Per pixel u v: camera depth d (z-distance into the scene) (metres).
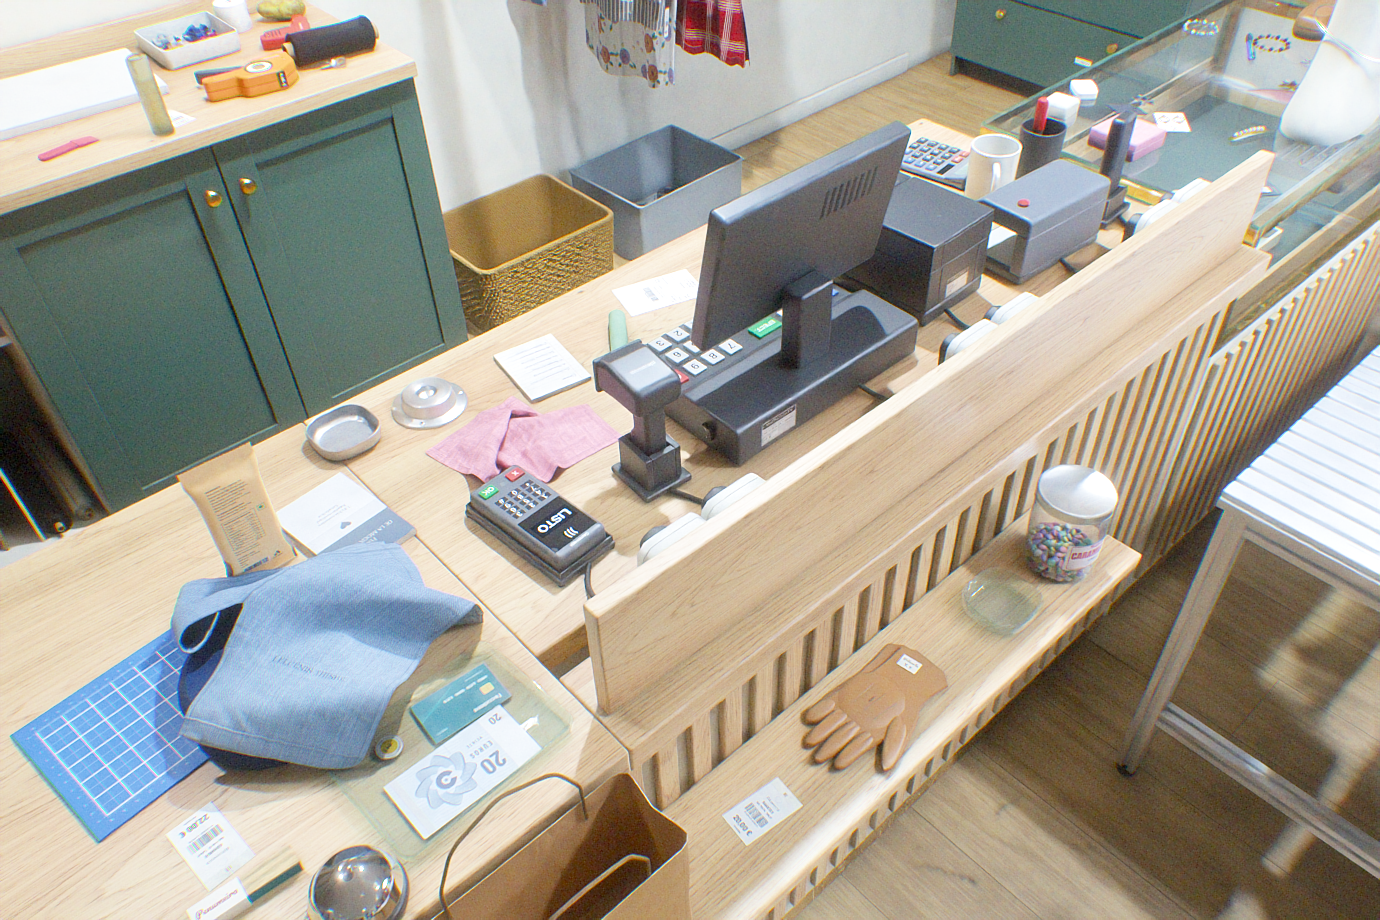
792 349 1.361
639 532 1.253
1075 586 1.433
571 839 1.029
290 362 2.531
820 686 1.325
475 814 0.994
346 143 2.362
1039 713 2.131
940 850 1.926
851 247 1.374
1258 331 1.912
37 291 2.076
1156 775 2.025
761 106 3.936
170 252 2.219
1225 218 1.555
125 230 2.137
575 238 3.084
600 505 1.287
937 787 2.017
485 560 1.226
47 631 1.167
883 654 1.353
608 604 0.973
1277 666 2.200
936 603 1.417
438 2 2.885
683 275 1.650
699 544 1.025
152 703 1.091
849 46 4.103
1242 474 1.572
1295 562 1.523
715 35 3.019
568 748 1.042
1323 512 1.512
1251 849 1.915
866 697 1.297
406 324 2.713
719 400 1.331
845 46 4.087
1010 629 1.383
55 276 2.092
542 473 1.324
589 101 3.391
